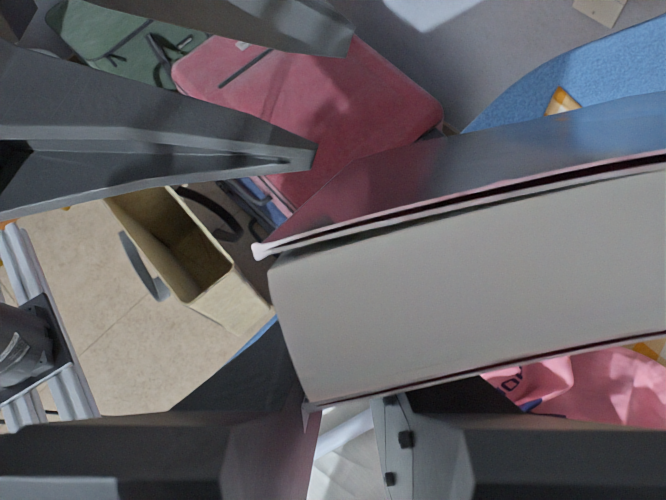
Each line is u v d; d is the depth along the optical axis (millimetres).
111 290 1379
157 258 1097
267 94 982
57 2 1479
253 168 112
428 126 942
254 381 79
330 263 63
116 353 1312
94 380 1292
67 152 120
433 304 63
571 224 59
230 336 1299
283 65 1005
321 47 122
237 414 66
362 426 362
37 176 119
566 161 63
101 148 117
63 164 119
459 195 60
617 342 62
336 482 364
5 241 444
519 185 63
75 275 1407
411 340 64
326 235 62
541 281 61
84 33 1351
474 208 62
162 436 50
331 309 64
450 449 56
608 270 60
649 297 61
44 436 50
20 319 369
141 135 94
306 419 90
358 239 64
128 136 95
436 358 64
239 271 1022
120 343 1321
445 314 63
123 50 1367
